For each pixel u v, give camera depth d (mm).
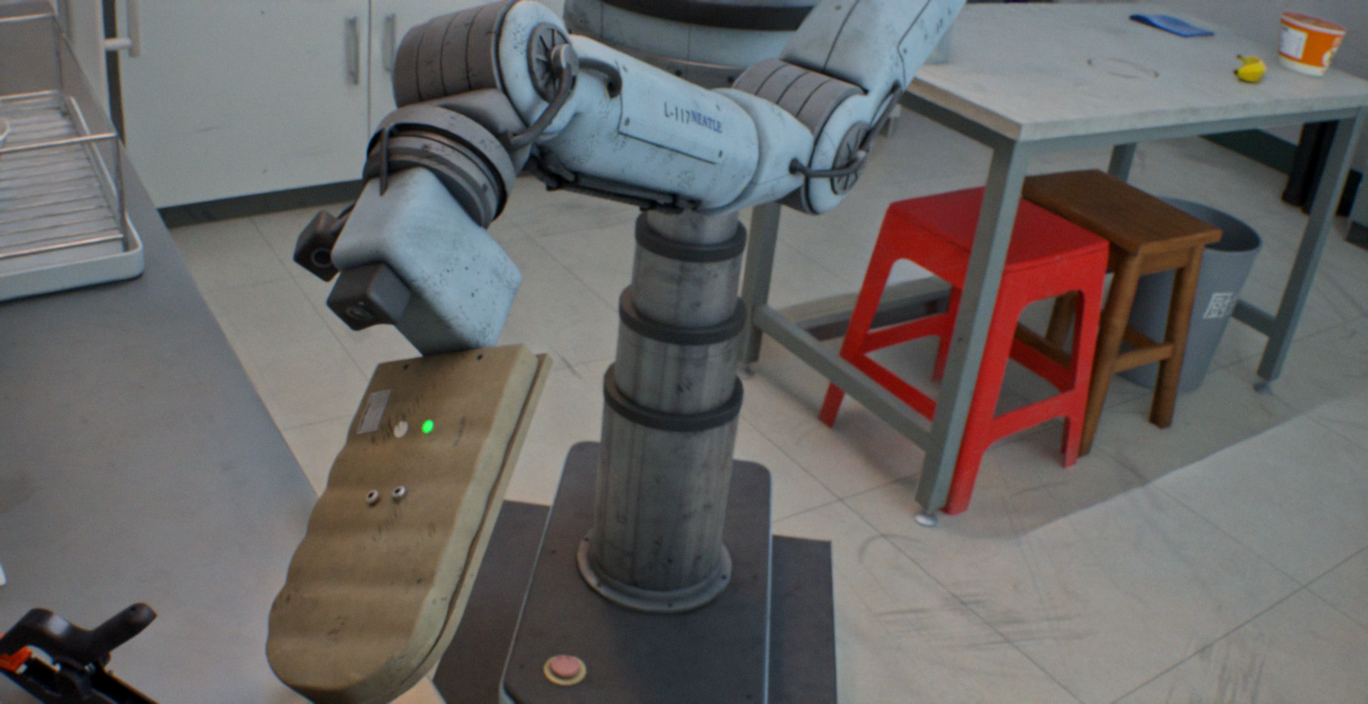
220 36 2599
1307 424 2567
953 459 2026
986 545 2051
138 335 749
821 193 878
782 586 1688
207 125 2677
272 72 2710
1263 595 1998
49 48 1289
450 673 1462
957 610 1890
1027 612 1902
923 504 2065
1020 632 1856
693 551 1440
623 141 652
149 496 607
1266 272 3355
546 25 565
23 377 689
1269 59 2396
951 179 3704
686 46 1095
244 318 2451
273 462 648
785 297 2823
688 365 1316
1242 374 2749
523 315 2600
